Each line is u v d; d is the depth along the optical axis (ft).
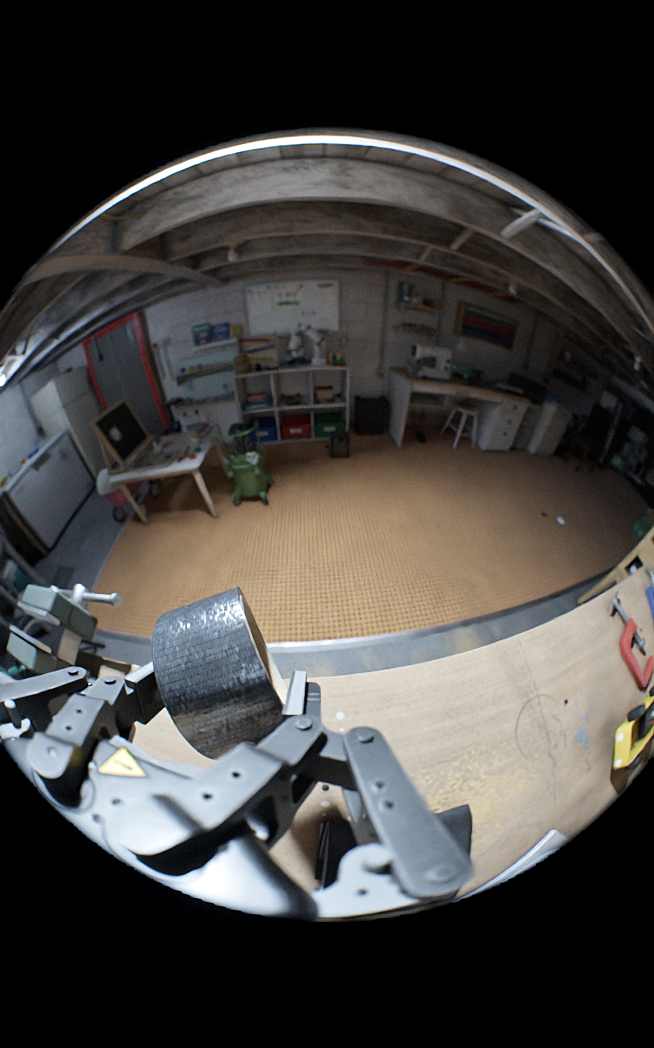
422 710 0.669
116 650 3.076
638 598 0.768
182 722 0.220
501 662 0.752
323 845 0.312
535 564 4.390
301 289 5.224
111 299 2.568
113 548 4.738
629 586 0.854
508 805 0.318
